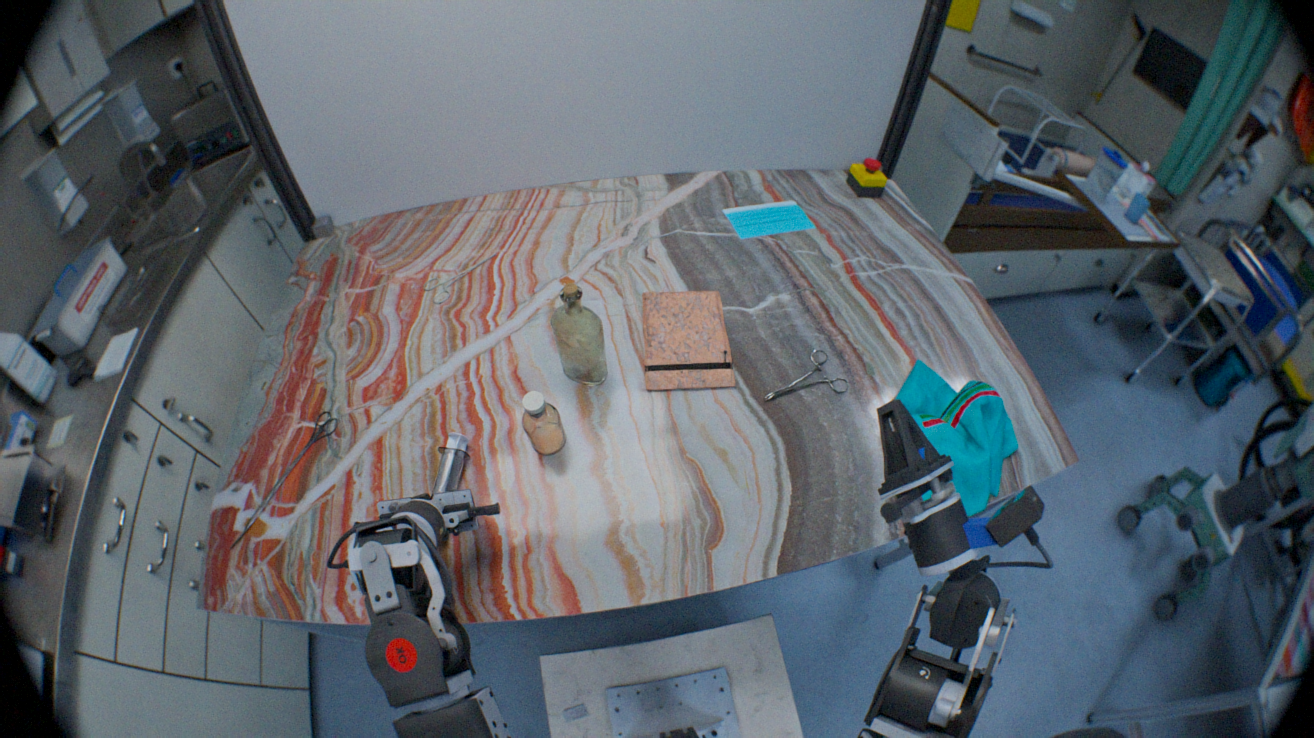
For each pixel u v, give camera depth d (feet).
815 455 1.979
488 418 2.025
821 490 1.881
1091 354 5.994
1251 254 3.868
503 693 3.335
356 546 1.021
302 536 1.597
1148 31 4.331
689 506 1.830
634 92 2.690
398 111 2.384
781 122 3.040
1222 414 5.263
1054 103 6.519
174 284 2.171
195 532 2.140
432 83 2.313
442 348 2.248
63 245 1.773
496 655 3.540
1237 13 2.006
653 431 2.027
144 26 1.911
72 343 1.675
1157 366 5.936
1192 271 4.240
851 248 2.846
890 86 2.861
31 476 1.103
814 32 2.488
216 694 1.754
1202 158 3.865
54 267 1.682
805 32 2.484
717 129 3.019
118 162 2.184
